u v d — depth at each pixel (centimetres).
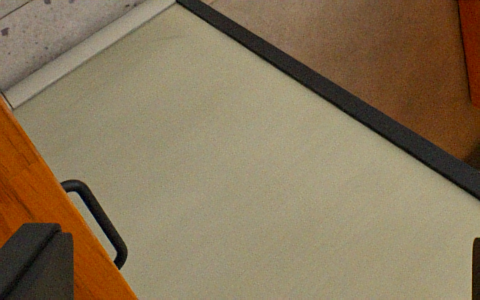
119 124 121.9
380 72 205.4
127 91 128.9
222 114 115.3
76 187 61.5
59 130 126.0
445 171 91.1
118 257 67.2
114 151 116.5
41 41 142.2
